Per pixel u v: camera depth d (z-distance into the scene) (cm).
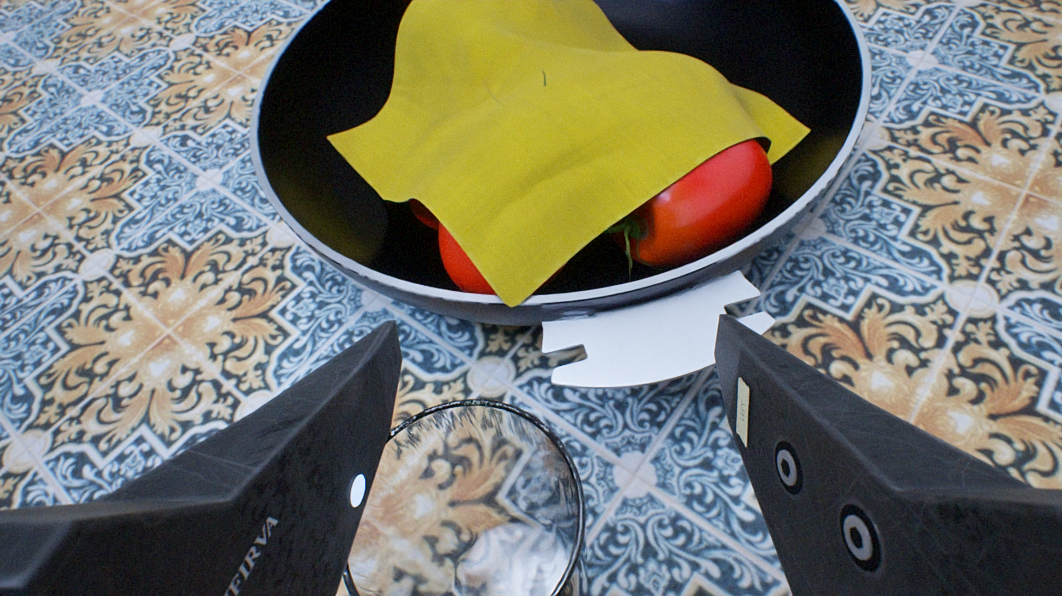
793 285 26.9
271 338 28.3
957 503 6.2
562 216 20.9
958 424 22.7
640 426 24.0
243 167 35.4
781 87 31.2
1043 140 30.0
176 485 7.5
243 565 7.5
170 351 28.5
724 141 22.7
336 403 9.7
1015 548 5.5
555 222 20.8
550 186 20.9
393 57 36.2
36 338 29.8
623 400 24.7
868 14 37.1
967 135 30.8
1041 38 34.3
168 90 40.7
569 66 25.0
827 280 26.9
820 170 25.2
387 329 12.0
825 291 26.5
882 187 29.5
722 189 22.1
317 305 29.1
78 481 25.3
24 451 26.4
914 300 25.8
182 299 30.2
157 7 47.2
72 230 34.0
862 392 23.8
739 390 11.1
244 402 26.6
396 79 34.3
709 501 22.1
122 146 37.8
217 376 27.5
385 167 32.4
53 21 47.8
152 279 31.2
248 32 43.7
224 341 28.5
